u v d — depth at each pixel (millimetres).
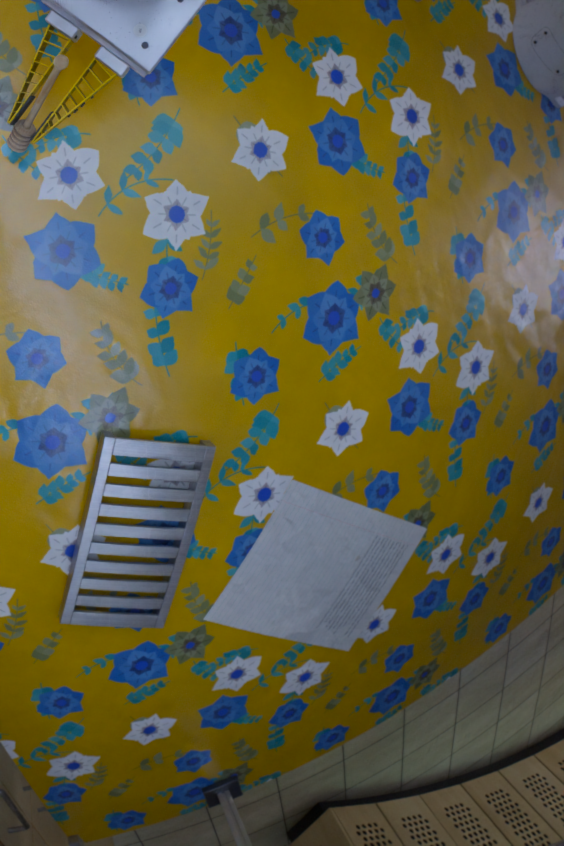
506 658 1287
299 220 565
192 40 572
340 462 555
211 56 572
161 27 420
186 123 569
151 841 1268
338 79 571
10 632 548
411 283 562
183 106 570
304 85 571
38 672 545
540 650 1284
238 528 552
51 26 456
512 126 570
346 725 536
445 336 560
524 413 555
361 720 536
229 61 571
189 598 549
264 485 554
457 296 561
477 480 552
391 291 562
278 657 544
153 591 529
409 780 1263
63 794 535
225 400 558
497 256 563
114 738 540
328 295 562
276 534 551
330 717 538
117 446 536
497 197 566
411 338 560
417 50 573
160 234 565
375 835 980
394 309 561
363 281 562
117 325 561
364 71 571
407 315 561
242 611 547
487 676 1285
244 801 1275
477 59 573
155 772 536
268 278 563
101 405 558
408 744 1275
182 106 570
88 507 536
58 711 542
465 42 574
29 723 541
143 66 431
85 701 543
